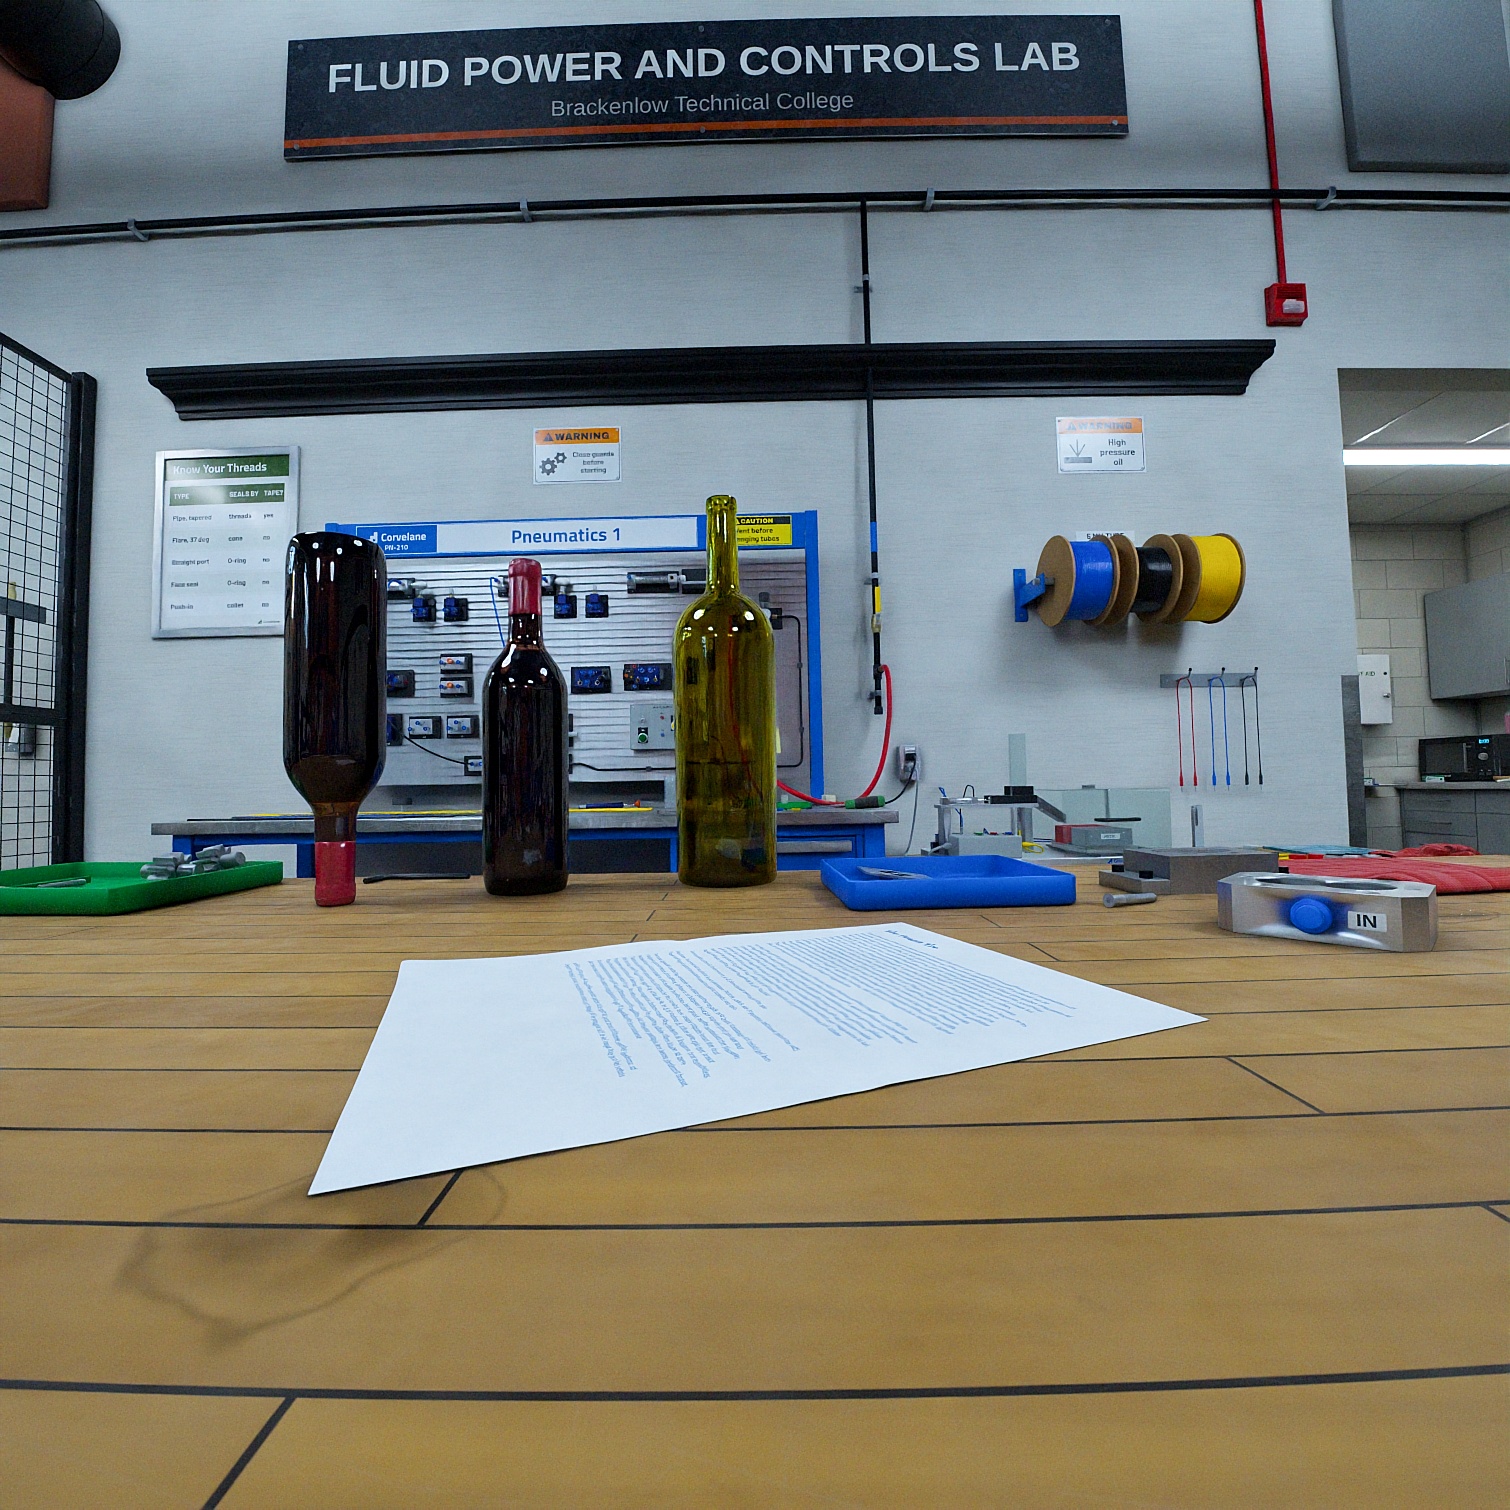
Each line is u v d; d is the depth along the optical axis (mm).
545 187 2443
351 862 572
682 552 2385
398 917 511
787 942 409
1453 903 478
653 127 2421
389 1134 187
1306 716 2340
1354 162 2386
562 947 408
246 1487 91
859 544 2380
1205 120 2428
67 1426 100
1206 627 2356
